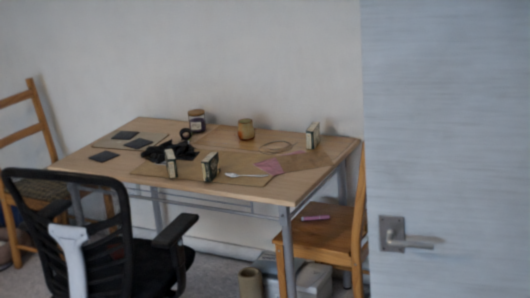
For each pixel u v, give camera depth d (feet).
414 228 6.662
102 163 11.332
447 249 6.642
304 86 11.559
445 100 6.157
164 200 10.828
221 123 12.529
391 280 6.924
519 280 6.549
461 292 6.756
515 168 6.196
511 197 6.296
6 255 13.706
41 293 12.920
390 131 6.394
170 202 10.777
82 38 13.235
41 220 9.465
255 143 11.524
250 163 10.799
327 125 11.620
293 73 11.566
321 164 10.578
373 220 6.753
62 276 10.290
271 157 10.935
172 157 10.486
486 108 6.084
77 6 13.028
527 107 5.988
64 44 13.473
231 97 12.250
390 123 6.368
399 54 6.129
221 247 13.444
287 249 10.071
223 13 11.754
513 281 6.569
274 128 12.084
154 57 12.671
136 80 13.025
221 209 10.403
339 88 11.299
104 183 8.780
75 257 9.394
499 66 5.934
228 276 12.853
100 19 12.903
